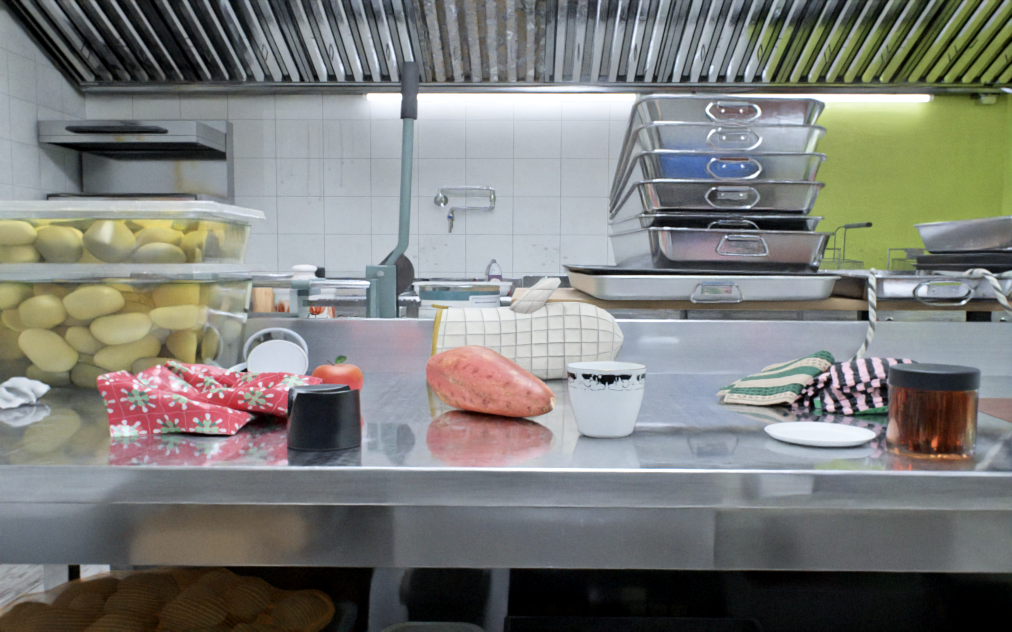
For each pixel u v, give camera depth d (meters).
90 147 3.896
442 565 0.802
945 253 1.860
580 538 0.798
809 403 1.145
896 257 4.066
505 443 0.885
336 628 1.573
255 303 1.857
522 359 1.339
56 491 0.785
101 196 3.832
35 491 0.785
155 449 0.852
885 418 1.037
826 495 0.776
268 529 0.801
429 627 1.494
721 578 1.555
